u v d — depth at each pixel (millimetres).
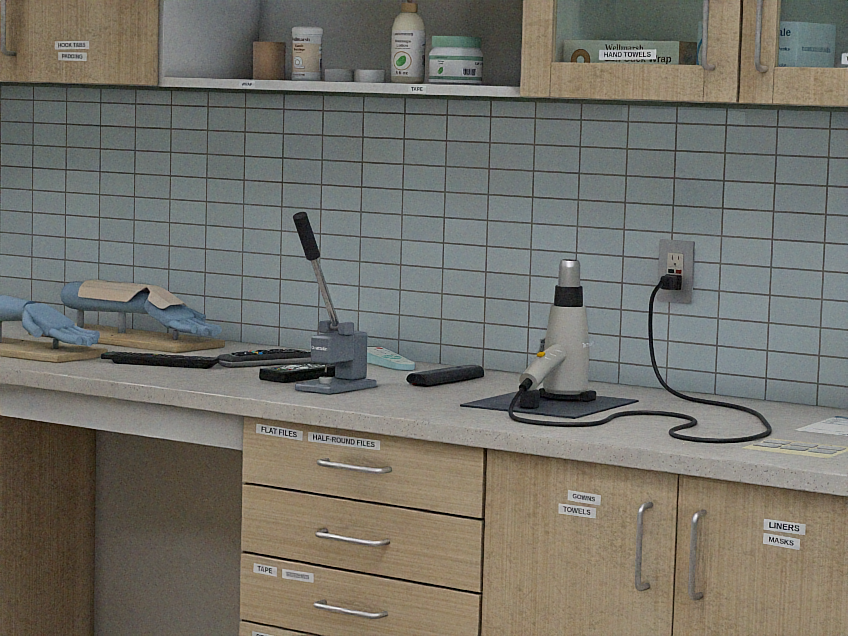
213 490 4685
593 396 3861
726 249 3977
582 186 4134
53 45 4415
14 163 4941
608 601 3459
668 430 3569
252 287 4589
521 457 3529
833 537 3239
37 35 4437
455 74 4055
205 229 4648
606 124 4096
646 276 4072
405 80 4142
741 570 3326
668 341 4057
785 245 3913
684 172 4013
